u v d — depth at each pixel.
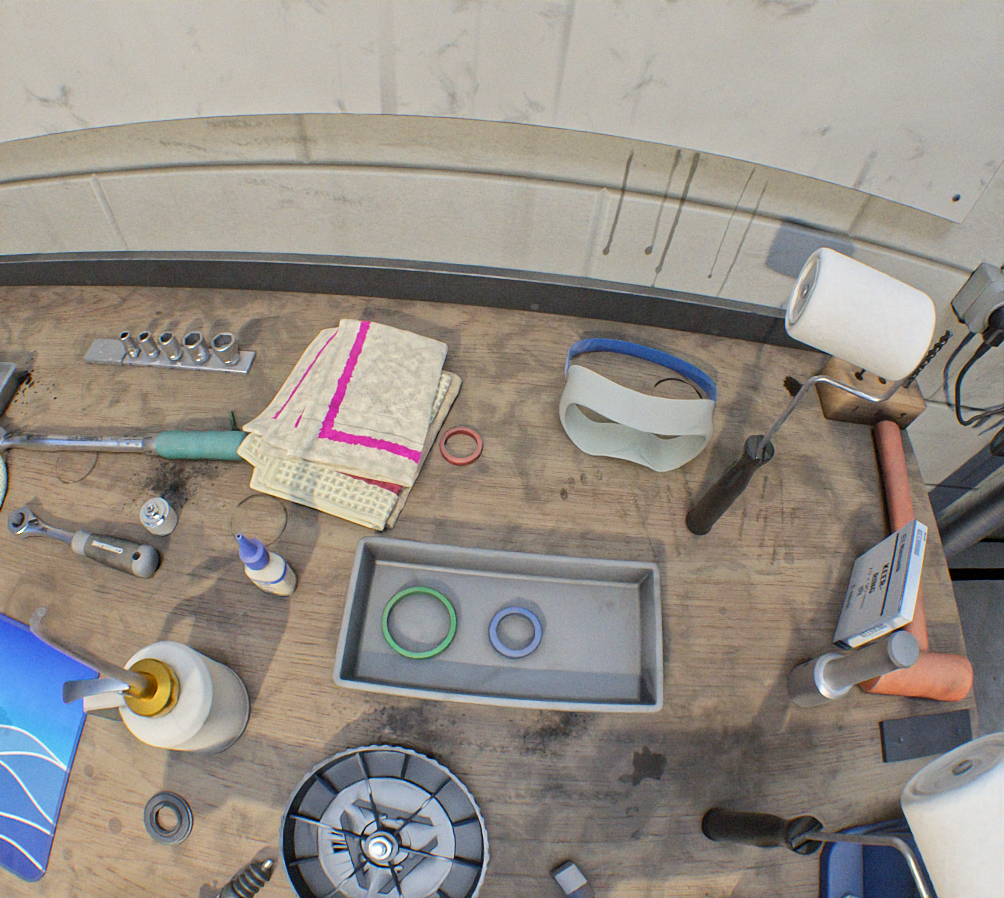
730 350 0.667
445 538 0.504
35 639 0.398
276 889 0.326
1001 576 1.501
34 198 0.540
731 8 0.357
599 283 0.636
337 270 0.628
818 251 0.286
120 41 0.378
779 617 0.484
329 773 0.380
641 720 0.427
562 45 0.402
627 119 0.455
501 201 0.564
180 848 0.331
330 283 0.646
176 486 0.504
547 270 0.639
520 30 0.393
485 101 0.450
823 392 0.629
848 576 0.511
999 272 0.529
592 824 0.379
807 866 0.358
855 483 0.575
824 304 0.272
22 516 0.447
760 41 0.376
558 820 0.379
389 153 0.519
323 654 0.436
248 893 0.310
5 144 0.469
